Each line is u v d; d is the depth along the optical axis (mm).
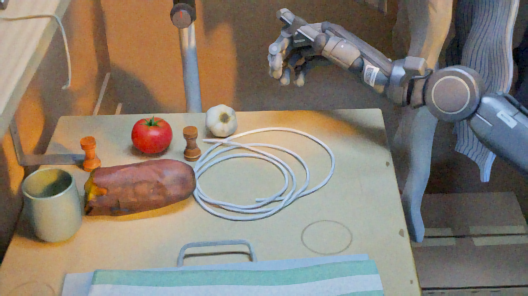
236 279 898
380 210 1007
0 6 668
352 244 956
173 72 1753
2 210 1045
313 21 1682
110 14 1674
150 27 1691
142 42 1712
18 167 1114
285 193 1042
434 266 1568
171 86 1774
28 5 678
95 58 1602
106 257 950
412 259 932
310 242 961
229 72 1753
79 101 1466
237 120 1192
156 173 995
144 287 892
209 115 1142
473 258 1582
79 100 1466
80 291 896
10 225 1074
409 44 1359
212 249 956
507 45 1117
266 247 956
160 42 1712
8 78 573
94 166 1088
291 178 1069
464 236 1646
